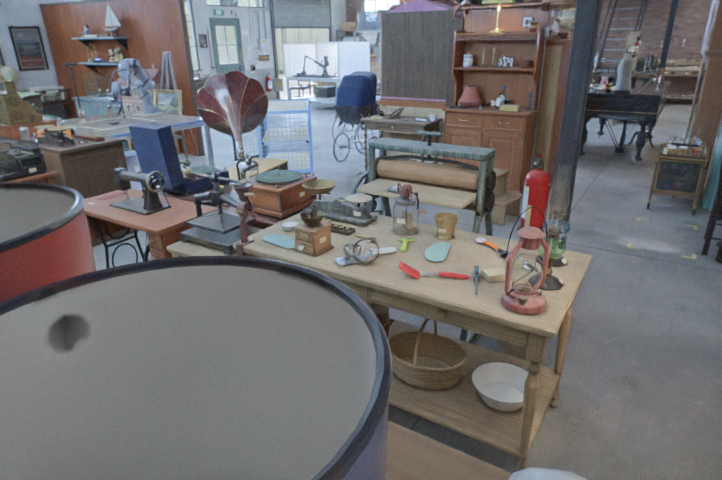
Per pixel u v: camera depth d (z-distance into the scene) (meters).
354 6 16.018
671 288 3.544
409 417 2.401
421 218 4.981
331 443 0.126
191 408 0.137
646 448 2.201
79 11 8.261
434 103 6.188
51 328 0.113
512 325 1.714
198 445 0.142
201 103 3.349
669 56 12.022
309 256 2.223
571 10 12.799
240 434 0.142
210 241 2.643
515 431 2.036
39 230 0.144
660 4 11.797
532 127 5.485
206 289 0.127
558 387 2.584
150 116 5.976
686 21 11.643
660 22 11.906
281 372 0.131
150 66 7.753
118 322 0.123
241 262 0.123
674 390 2.549
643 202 5.306
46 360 0.113
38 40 8.888
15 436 0.109
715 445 2.212
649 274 3.752
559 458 2.157
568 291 1.880
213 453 0.143
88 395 0.122
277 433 0.138
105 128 5.234
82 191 4.299
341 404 0.117
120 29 7.852
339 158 7.476
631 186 5.853
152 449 0.137
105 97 8.274
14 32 8.562
